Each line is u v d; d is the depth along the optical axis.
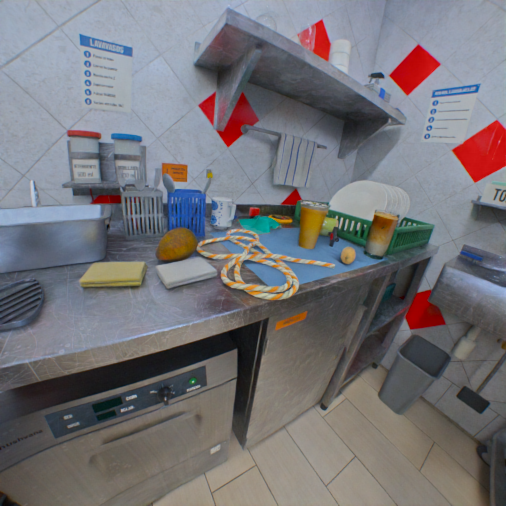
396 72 0.992
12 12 0.402
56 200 0.594
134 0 0.495
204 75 0.688
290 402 0.712
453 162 0.853
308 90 0.779
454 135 0.827
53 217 0.426
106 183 0.588
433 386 0.985
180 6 0.557
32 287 0.292
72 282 0.326
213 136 0.794
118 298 0.309
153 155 0.708
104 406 0.321
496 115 0.692
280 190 1.070
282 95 0.875
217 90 0.729
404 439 0.817
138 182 0.503
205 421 0.493
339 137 1.151
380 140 1.143
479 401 0.579
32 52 0.435
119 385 0.337
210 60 0.615
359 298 0.667
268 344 0.478
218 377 0.453
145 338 0.253
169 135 0.710
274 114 0.892
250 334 0.520
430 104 0.887
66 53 0.469
